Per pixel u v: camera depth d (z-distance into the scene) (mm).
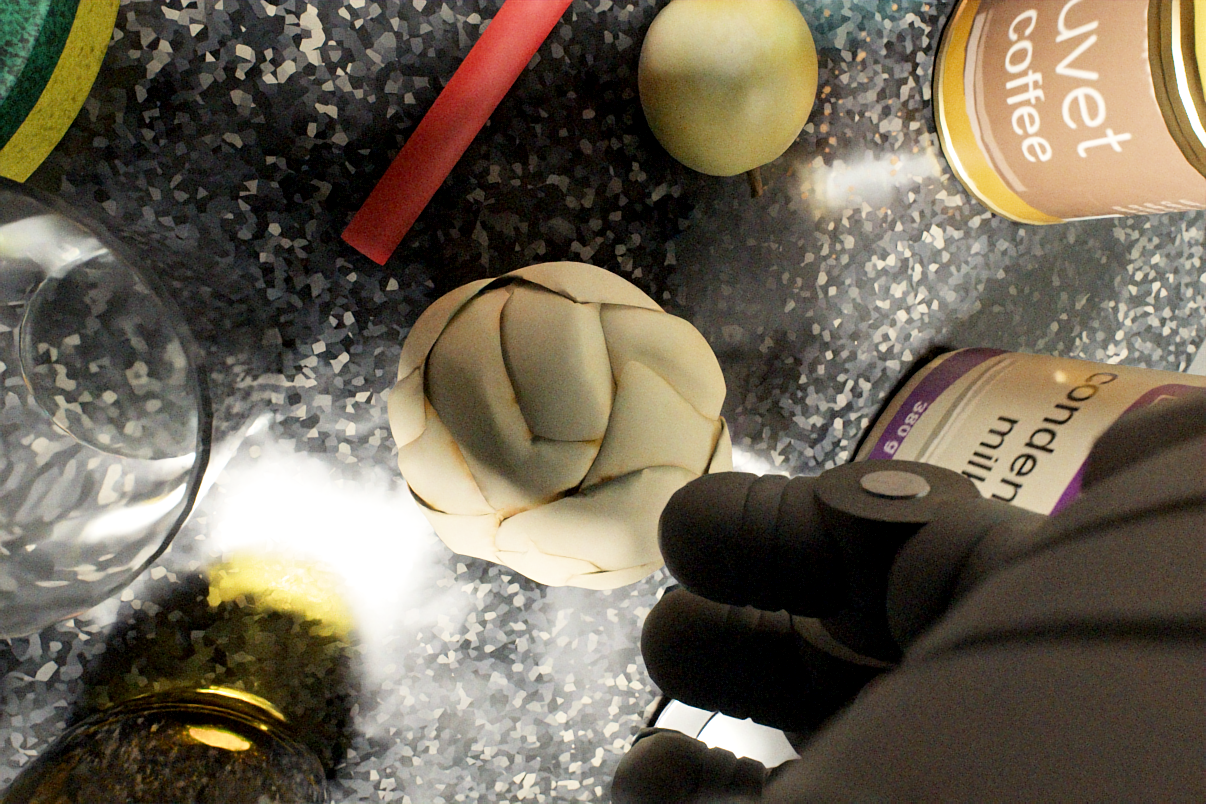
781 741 205
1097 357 247
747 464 223
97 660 189
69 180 170
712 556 95
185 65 171
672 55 162
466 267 194
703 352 152
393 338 193
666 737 119
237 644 197
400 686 210
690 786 109
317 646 202
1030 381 187
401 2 179
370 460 197
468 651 213
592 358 143
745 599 97
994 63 191
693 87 161
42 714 188
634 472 146
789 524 91
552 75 191
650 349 146
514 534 156
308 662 202
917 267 225
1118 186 180
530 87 190
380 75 181
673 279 208
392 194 179
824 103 209
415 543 203
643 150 199
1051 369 186
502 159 191
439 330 155
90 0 153
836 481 94
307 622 200
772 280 215
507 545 159
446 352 152
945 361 220
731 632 109
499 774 222
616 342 145
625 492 147
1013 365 198
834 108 210
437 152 178
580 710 224
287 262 183
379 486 198
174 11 169
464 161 189
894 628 82
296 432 191
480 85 176
